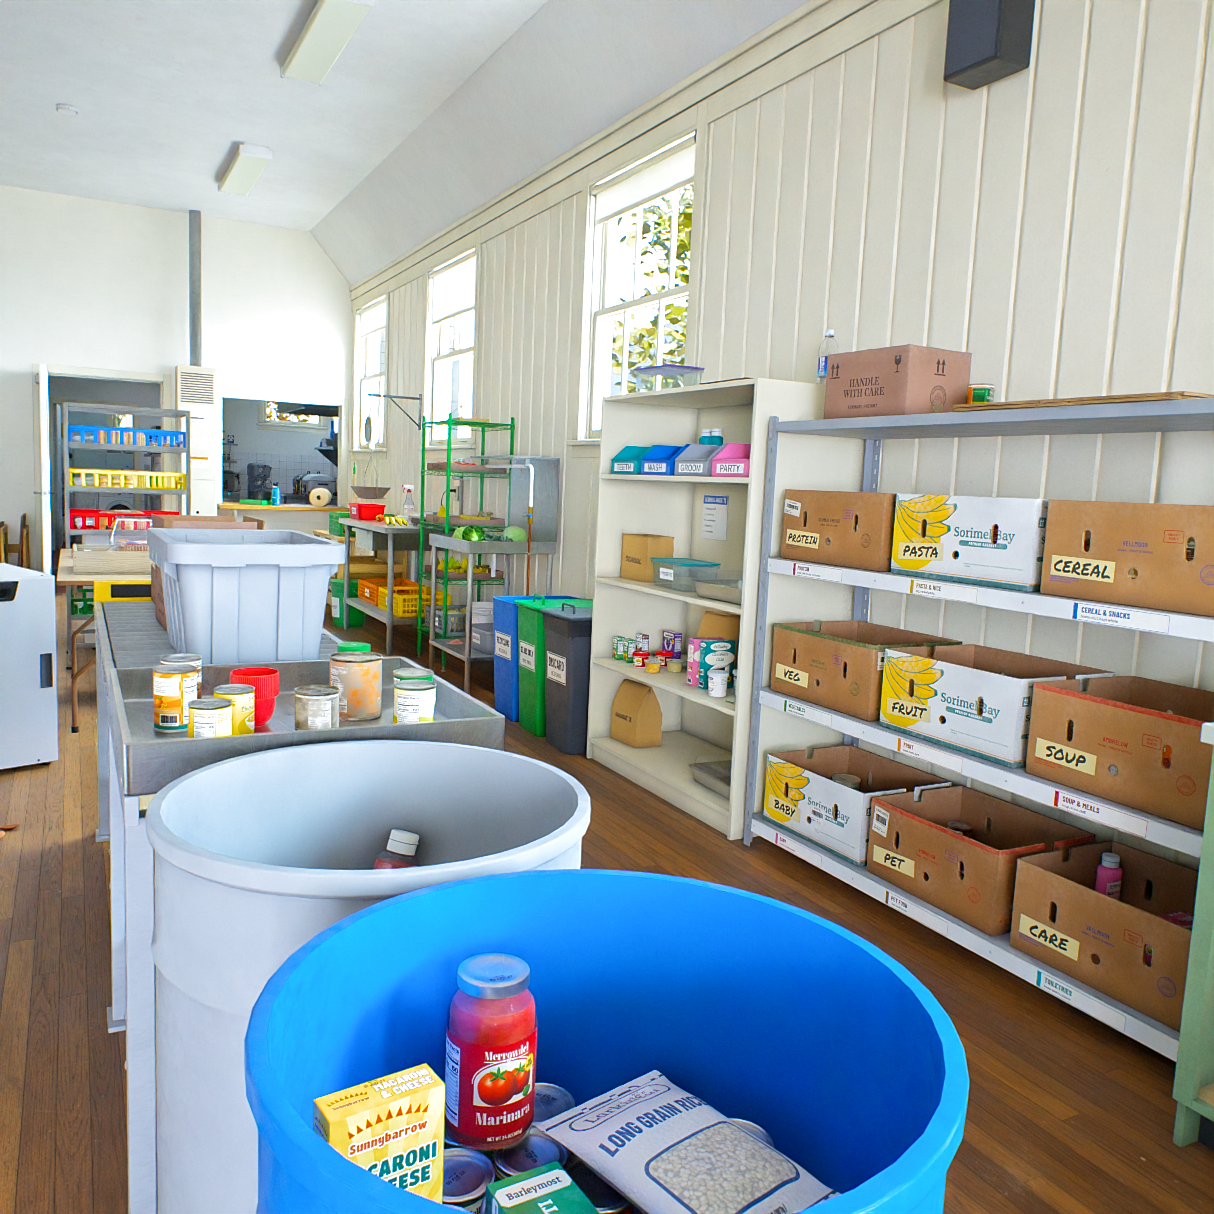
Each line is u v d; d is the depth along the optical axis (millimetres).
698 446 4044
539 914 1083
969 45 3068
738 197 4430
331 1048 929
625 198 5373
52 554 13643
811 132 4011
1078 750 2442
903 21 3544
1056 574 2485
